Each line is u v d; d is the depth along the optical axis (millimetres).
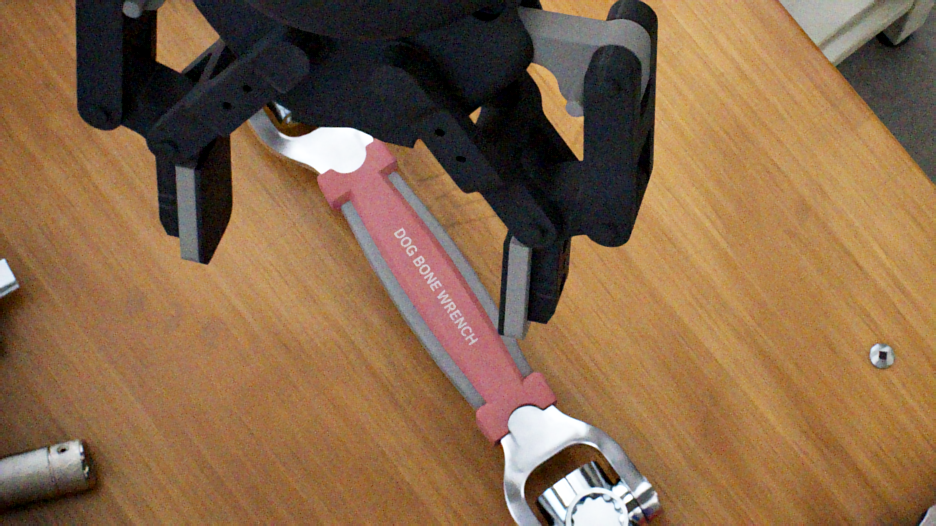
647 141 660
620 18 631
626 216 651
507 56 627
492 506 1010
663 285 1033
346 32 599
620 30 628
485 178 647
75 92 1049
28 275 1030
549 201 661
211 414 1017
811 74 1056
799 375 1025
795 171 1046
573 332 1028
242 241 1035
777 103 1053
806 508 1012
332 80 647
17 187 1039
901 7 1829
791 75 1056
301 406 1019
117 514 1007
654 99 654
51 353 1022
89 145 1044
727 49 1058
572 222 665
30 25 1056
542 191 665
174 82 683
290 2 596
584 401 1021
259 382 1021
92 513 1007
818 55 1058
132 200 1038
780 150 1048
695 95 1053
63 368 1021
